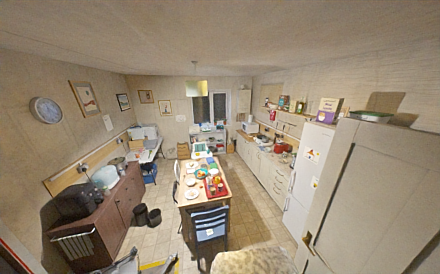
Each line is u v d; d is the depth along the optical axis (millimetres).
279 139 3165
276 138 3275
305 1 579
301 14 679
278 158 2560
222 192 1942
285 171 2165
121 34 910
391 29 918
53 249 1523
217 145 4674
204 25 771
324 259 993
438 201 491
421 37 1107
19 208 1276
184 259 1846
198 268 1744
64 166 1713
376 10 674
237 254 1044
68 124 1822
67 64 1917
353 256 797
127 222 2182
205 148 3465
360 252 760
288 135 2834
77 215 1547
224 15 669
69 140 1812
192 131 4192
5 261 1232
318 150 1486
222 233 1700
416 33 1012
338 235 874
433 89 1170
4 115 1240
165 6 598
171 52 1339
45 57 1641
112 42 1071
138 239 2101
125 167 2443
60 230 1454
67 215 1522
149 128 3663
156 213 2393
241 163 4095
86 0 569
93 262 1722
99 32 885
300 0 571
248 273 942
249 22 743
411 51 1263
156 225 2275
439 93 1145
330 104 1455
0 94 1230
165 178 3469
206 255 1881
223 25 773
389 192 622
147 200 2807
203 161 2778
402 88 1328
